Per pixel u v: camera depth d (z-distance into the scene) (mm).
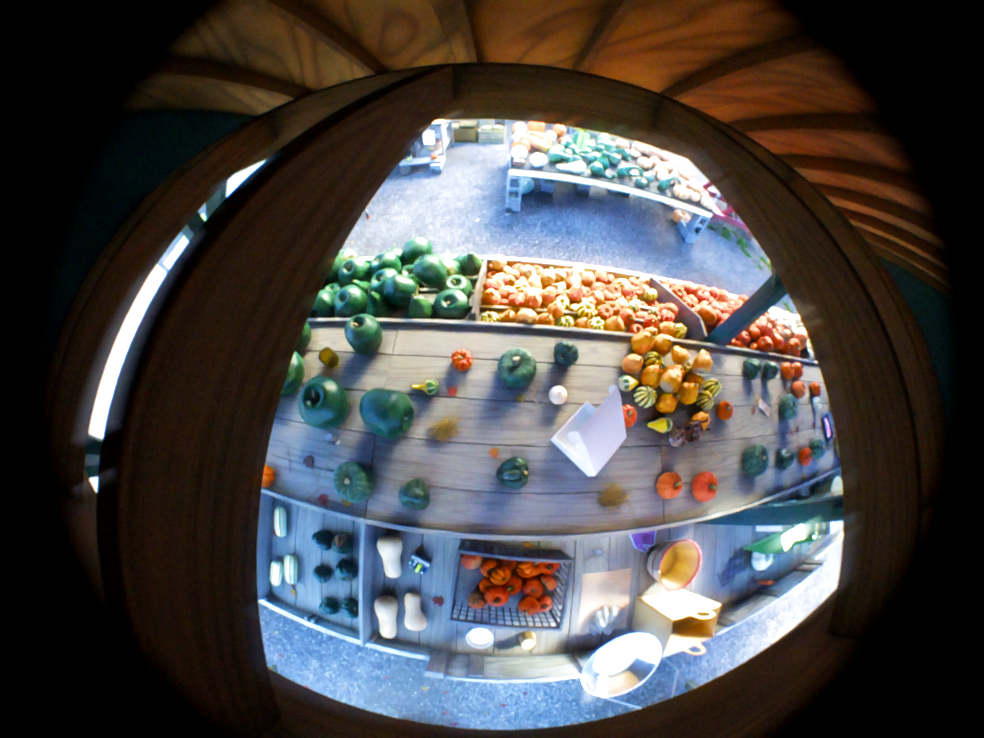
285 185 104
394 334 1224
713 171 278
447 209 3463
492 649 921
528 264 1878
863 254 202
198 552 53
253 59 297
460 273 1582
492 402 1103
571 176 2845
